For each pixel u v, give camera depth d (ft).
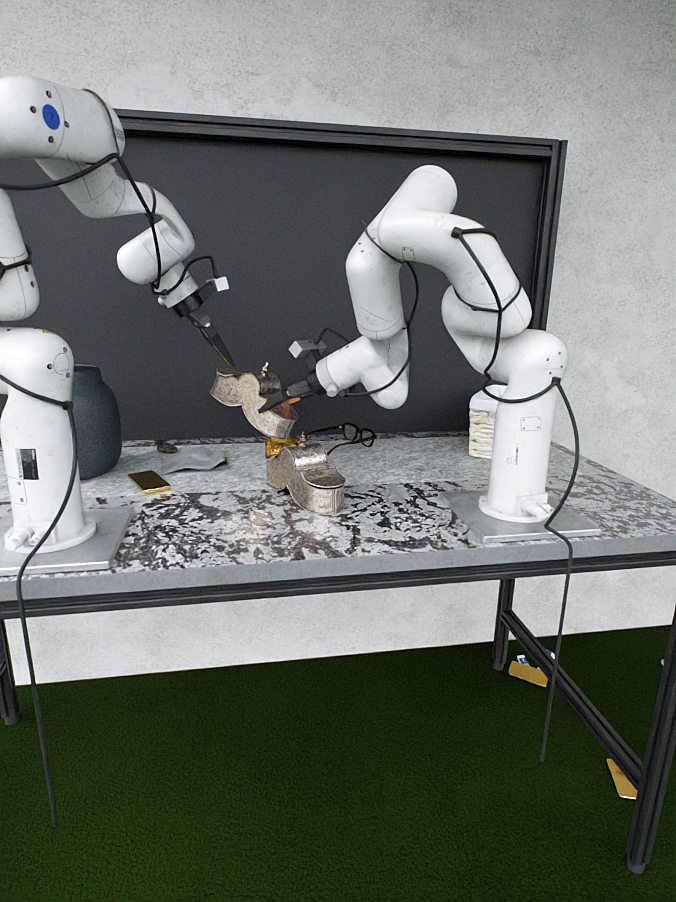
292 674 5.815
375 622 6.076
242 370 4.733
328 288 4.676
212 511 3.281
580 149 5.067
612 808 4.370
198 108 4.475
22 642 5.457
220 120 4.084
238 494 3.555
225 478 3.838
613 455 6.005
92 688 5.564
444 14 4.586
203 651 5.819
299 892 3.725
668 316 5.667
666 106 5.091
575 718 5.284
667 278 5.552
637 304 5.574
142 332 4.508
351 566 2.776
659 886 3.803
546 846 4.063
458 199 4.669
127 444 4.613
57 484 2.660
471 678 5.802
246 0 4.331
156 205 3.021
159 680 5.693
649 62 4.961
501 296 2.712
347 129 4.252
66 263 4.275
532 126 4.942
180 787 4.487
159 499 3.449
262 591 2.766
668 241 5.448
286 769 4.671
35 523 2.648
